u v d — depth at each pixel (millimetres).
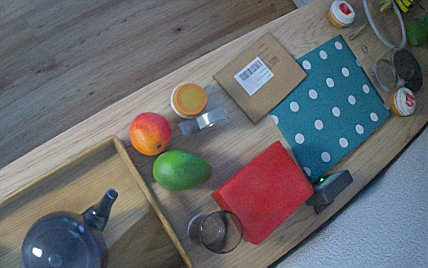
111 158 660
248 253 638
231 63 702
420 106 708
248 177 596
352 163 675
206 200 655
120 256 627
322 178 659
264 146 677
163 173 604
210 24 1604
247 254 637
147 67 1554
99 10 1605
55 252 497
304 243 665
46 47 1564
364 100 702
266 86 695
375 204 575
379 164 676
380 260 388
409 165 605
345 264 456
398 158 699
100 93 1527
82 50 1564
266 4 1640
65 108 1512
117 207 644
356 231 534
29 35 1574
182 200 654
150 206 643
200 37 1589
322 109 694
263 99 690
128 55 1563
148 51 1569
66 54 1559
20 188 607
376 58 726
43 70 1542
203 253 637
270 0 1646
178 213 650
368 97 704
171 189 620
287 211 585
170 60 1563
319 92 702
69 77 1538
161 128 606
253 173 597
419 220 392
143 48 1571
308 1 1560
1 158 1466
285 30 728
